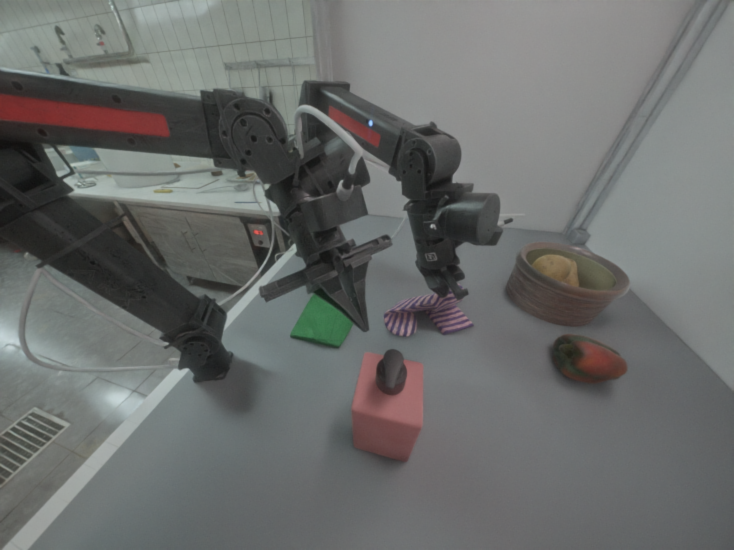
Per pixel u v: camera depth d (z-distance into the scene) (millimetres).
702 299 434
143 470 310
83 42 1942
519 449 321
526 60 606
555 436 332
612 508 272
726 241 412
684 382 389
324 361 437
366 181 267
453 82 671
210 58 1759
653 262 535
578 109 633
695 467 299
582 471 300
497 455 316
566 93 622
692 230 467
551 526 262
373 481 297
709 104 468
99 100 178
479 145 743
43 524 271
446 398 378
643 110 575
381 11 624
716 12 465
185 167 2099
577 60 582
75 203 249
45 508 282
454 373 413
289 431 345
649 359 425
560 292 448
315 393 389
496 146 733
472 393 384
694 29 485
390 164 325
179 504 283
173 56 1820
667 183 530
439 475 301
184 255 1746
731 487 282
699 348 428
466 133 734
